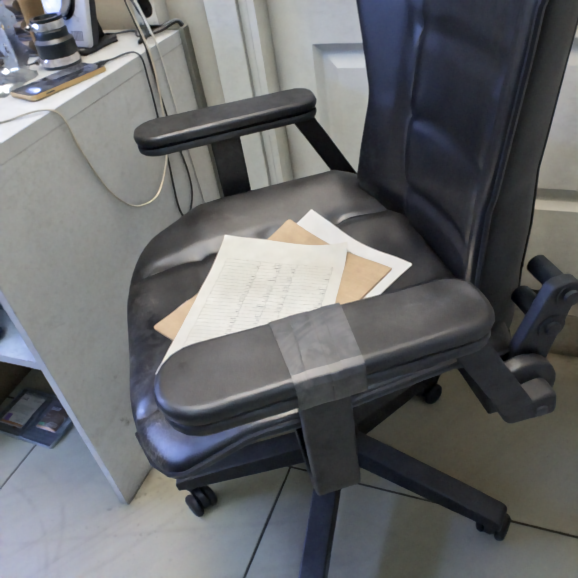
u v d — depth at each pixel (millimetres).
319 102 1224
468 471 1140
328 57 1163
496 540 1029
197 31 1154
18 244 836
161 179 1146
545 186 1171
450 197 799
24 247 847
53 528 1158
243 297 854
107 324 1044
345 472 626
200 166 1277
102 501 1192
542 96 537
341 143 1271
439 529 1058
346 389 494
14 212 823
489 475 1128
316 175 1020
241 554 1067
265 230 966
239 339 525
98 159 971
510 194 623
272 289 863
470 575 988
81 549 1115
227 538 1095
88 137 943
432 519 1074
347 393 499
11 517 1190
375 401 1131
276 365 494
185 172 1223
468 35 693
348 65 1154
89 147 948
